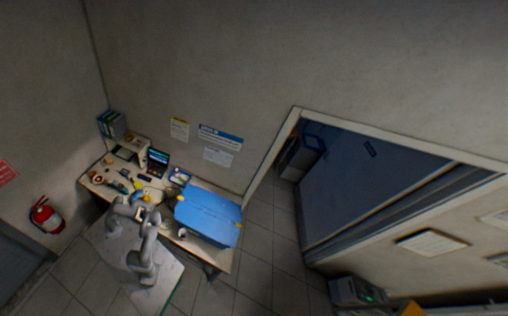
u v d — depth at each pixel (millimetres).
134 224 1541
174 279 1245
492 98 663
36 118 1265
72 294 1632
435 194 987
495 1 547
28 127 1230
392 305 1199
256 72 1046
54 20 1185
